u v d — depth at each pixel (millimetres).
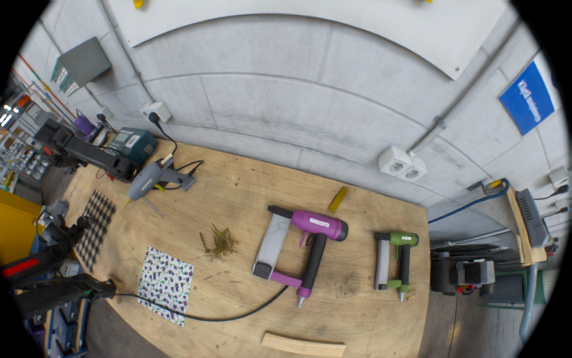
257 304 292
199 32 167
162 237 348
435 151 245
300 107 297
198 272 316
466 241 675
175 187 433
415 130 232
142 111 349
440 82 127
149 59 211
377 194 463
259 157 523
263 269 311
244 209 415
